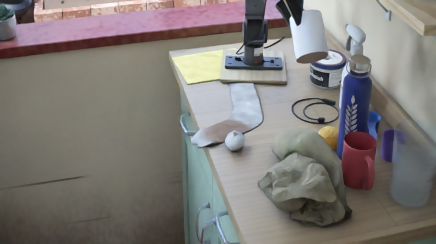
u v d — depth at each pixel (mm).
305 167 1389
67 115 2190
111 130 2262
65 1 5047
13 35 2083
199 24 2180
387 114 1719
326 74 1863
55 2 5011
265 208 1404
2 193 2252
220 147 1615
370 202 1422
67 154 2255
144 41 2137
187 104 1846
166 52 2189
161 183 2417
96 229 2428
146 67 2193
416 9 1199
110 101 2212
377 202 1421
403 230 1338
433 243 1394
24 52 2038
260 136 1661
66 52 2091
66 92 2152
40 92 2126
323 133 1613
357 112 1472
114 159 2316
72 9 4807
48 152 2231
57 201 2328
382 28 1738
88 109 2202
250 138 1652
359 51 1695
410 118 1618
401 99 1675
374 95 1786
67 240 2415
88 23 2190
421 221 1363
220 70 1987
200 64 2024
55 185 2297
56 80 2123
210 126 1696
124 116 2252
